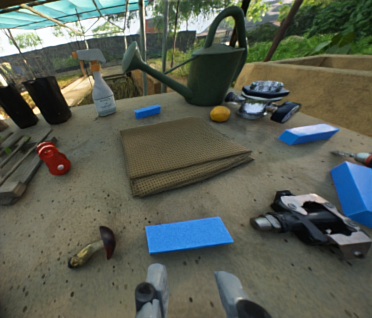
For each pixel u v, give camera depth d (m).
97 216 0.177
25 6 1.666
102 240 0.126
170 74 4.651
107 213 0.179
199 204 0.170
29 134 0.428
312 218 0.123
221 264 0.121
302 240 0.122
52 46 10.836
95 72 0.370
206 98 0.394
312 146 0.220
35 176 0.258
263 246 0.126
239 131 0.285
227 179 0.194
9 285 0.128
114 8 6.349
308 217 0.124
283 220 0.124
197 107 0.416
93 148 0.310
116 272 0.127
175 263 0.126
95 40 10.783
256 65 1.426
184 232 0.129
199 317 0.098
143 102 0.520
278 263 0.115
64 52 11.212
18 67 11.319
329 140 0.225
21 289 0.124
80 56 0.331
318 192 0.158
